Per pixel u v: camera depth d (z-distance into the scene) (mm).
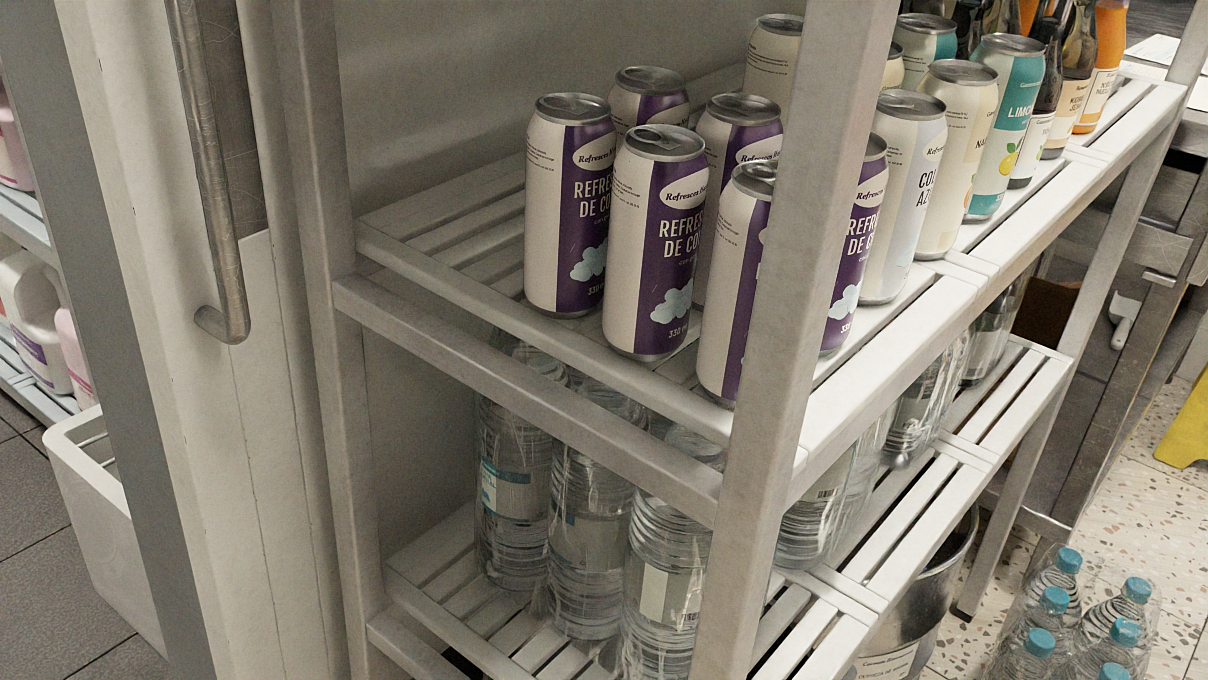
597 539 860
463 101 878
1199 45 1161
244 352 798
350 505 888
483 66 881
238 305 706
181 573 1007
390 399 963
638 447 620
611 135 623
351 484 876
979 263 792
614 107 671
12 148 1567
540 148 617
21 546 1733
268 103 723
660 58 1092
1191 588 1821
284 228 779
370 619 982
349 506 889
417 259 744
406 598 973
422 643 962
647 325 628
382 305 736
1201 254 1344
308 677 1040
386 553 1060
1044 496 1698
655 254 600
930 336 704
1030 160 894
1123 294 2288
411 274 739
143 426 905
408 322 720
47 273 1796
